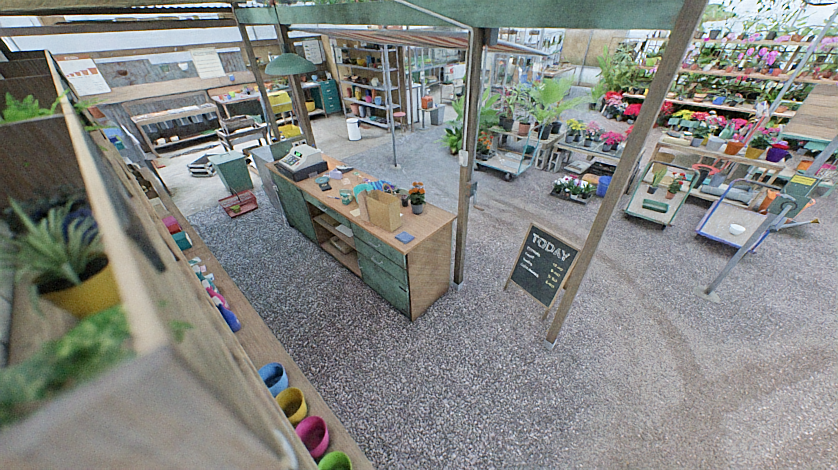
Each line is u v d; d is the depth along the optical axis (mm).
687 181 4373
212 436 297
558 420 2062
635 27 1223
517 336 2598
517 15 1499
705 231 3432
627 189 4492
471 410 2124
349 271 3290
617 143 4512
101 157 585
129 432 234
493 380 2292
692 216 4023
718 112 6622
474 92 1873
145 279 322
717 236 3354
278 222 4083
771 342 2513
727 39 6107
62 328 586
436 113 7198
